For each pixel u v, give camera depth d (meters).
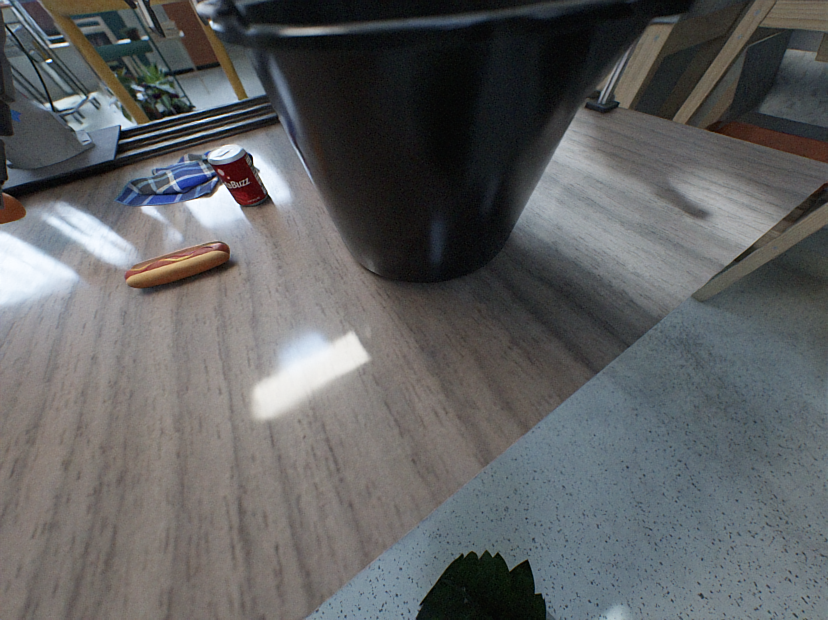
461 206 0.233
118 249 0.449
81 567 0.206
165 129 0.730
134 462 0.249
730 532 0.744
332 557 0.201
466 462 0.232
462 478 0.225
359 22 0.336
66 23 1.360
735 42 0.806
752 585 0.682
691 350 1.066
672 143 0.543
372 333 0.317
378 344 0.308
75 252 0.452
